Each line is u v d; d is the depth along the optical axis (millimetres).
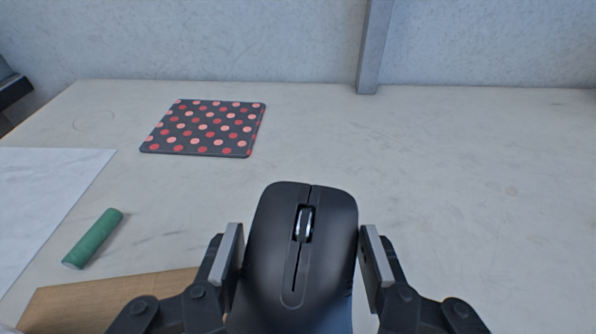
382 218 318
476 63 536
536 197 344
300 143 413
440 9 471
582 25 486
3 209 317
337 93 522
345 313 127
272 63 540
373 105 494
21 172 359
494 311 247
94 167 368
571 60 530
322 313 123
